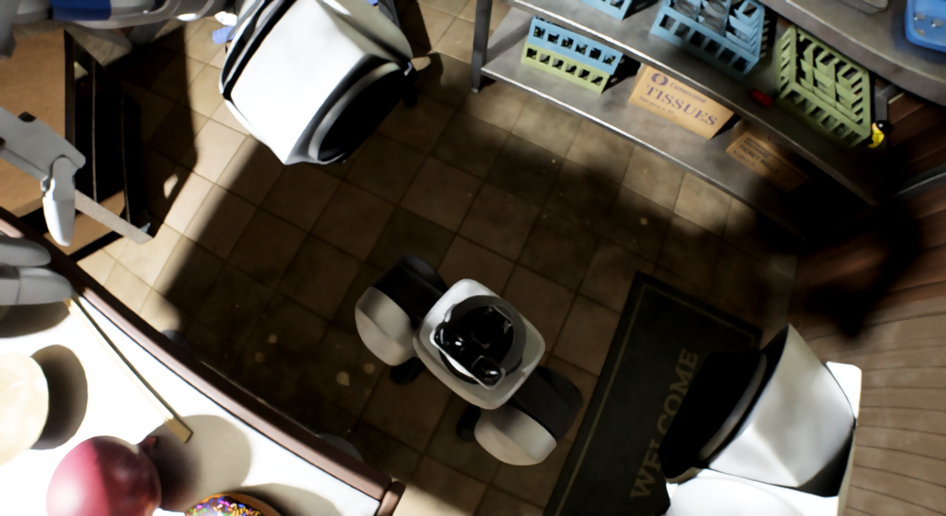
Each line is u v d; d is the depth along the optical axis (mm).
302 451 305
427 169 1388
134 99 1363
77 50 1065
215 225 1302
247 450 301
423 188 1369
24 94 923
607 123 1309
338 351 1219
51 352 307
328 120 170
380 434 1162
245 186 1344
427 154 1405
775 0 674
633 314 1285
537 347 489
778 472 123
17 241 204
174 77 1462
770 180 1283
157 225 1292
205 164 1360
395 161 1390
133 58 1490
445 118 1444
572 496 1132
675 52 1014
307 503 293
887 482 709
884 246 948
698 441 165
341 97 167
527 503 1129
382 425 1169
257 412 314
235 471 296
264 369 1191
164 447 295
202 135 1391
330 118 170
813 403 134
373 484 302
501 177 1393
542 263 1321
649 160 1442
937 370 710
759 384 143
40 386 291
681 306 1299
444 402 1196
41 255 215
